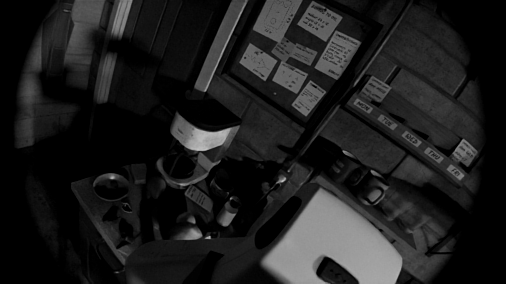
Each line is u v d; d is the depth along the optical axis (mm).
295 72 796
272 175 944
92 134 1703
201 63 1092
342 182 698
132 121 1484
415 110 635
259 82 875
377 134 713
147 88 1337
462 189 600
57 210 1243
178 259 136
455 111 581
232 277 77
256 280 76
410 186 685
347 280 80
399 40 626
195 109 749
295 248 83
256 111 924
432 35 574
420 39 595
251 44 858
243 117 967
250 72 887
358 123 738
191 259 135
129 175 775
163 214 714
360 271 84
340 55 708
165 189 753
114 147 1690
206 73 993
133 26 1309
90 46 1467
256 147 958
